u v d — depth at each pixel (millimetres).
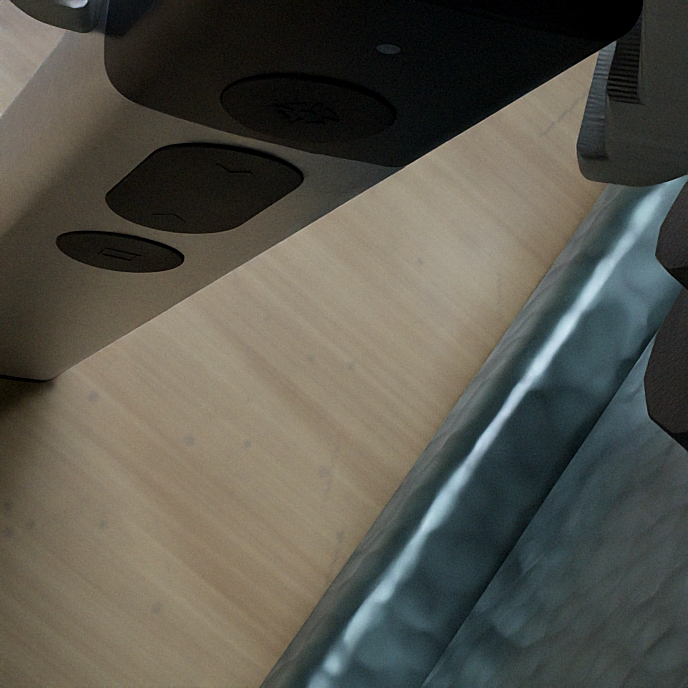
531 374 237
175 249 164
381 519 238
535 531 228
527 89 117
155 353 244
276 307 251
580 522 218
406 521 232
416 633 228
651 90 110
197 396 246
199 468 245
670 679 175
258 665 244
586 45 109
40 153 148
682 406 193
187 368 246
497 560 232
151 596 241
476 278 261
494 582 227
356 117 124
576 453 234
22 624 235
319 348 252
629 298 242
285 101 123
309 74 118
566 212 266
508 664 207
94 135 138
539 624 208
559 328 240
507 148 265
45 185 152
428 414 256
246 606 245
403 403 255
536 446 236
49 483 238
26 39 243
